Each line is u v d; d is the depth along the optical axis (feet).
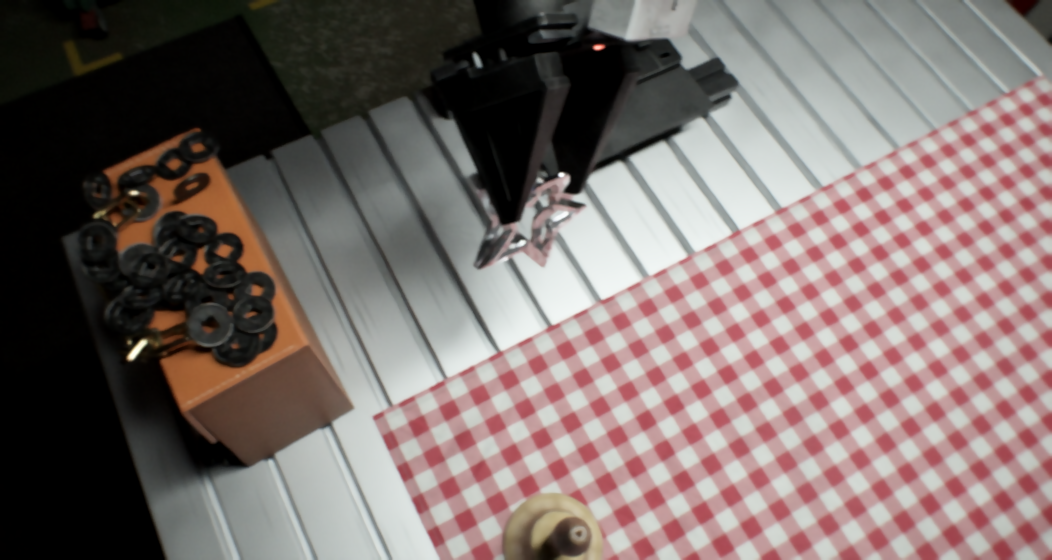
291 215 2.349
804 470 2.057
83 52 6.025
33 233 5.310
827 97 2.609
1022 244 2.383
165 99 5.837
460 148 2.469
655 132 2.341
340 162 2.432
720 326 2.230
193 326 1.490
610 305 2.248
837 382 2.168
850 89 2.630
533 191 1.495
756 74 2.641
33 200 5.423
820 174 2.472
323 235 2.318
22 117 5.725
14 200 5.418
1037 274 2.338
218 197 1.688
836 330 2.236
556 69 1.283
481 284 2.266
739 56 2.673
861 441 2.096
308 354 1.599
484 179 1.407
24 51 6.012
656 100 2.391
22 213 5.375
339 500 1.987
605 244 2.336
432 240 2.366
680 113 2.373
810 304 2.270
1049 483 2.062
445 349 2.175
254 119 5.782
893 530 1.996
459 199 2.387
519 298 2.250
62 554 4.421
